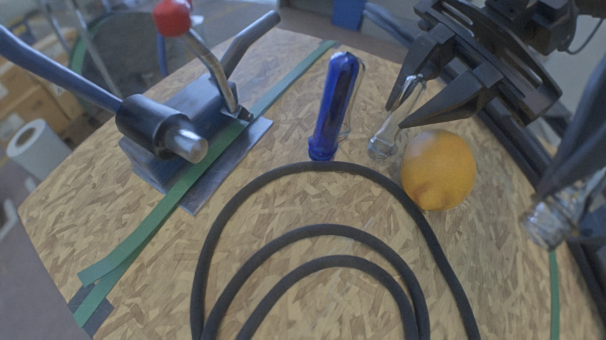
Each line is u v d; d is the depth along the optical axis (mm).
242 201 203
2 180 1012
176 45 904
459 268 166
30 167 314
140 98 187
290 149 245
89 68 621
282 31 444
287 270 174
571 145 55
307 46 399
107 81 637
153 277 168
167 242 186
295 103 292
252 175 226
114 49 666
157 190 213
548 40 89
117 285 162
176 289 163
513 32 101
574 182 52
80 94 145
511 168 234
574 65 977
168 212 193
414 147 184
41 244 176
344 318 151
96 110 722
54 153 345
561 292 135
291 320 152
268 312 148
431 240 174
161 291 162
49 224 190
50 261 168
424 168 166
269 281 169
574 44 957
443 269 161
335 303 158
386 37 1959
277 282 161
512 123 234
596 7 61
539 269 154
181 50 945
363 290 163
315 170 225
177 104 216
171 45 880
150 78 805
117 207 204
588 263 133
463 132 270
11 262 733
